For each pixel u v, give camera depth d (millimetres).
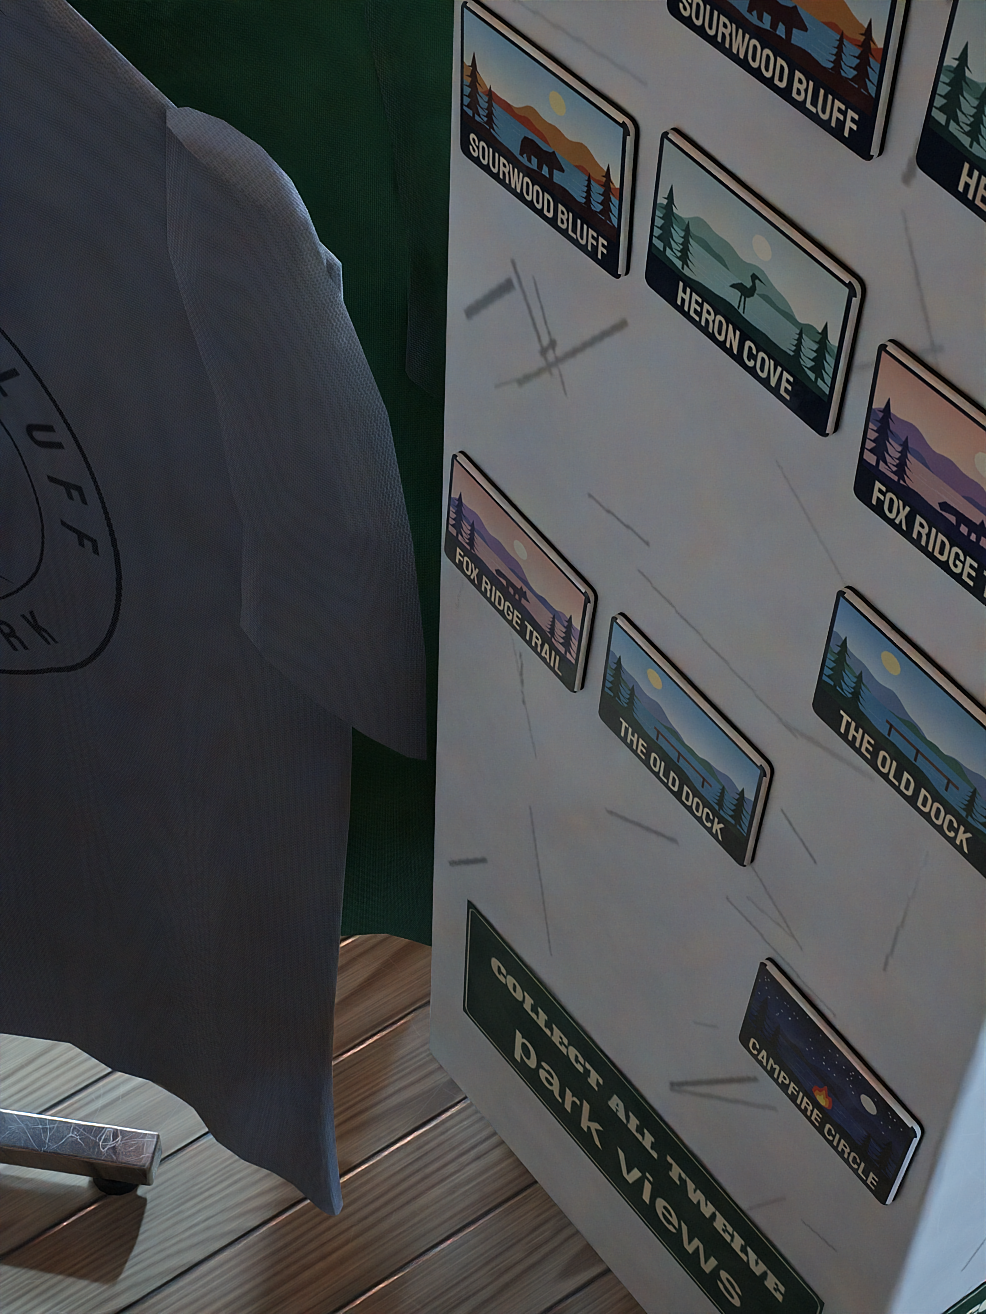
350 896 1293
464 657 818
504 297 688
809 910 698
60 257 826
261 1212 1706
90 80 767
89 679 1000
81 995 1215
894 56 504
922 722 601
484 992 937
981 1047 656
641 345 639
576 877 821
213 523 882
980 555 552
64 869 1135
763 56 537
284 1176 1216
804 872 691
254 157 765
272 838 1004
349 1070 1784
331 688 903
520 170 643
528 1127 964
